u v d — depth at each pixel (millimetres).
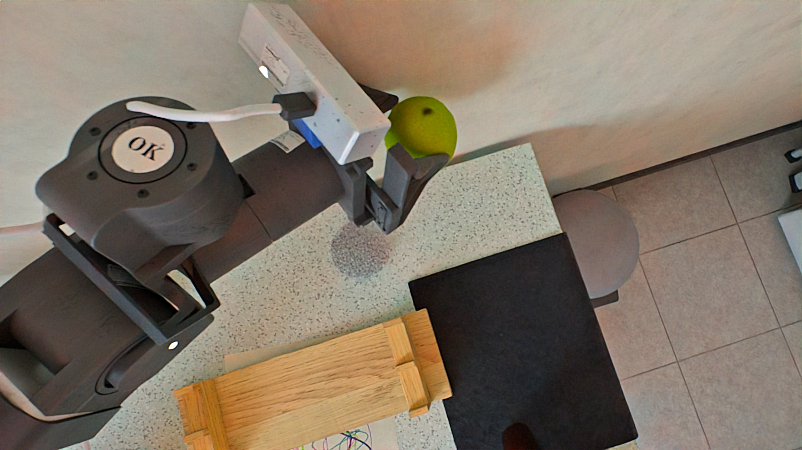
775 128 1347
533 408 578
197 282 254
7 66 243
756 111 1010
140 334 227
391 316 599
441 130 370
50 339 217
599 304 989
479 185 625
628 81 565
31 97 271
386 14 297
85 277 231
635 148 994
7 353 227
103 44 248
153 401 584
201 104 331
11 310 218
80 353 216
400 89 403
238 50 287
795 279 1350
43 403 208
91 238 180
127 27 242
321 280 606
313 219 619
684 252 1363
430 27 326
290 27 226
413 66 371
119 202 183
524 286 601
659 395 1301
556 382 582
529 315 595
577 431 573
